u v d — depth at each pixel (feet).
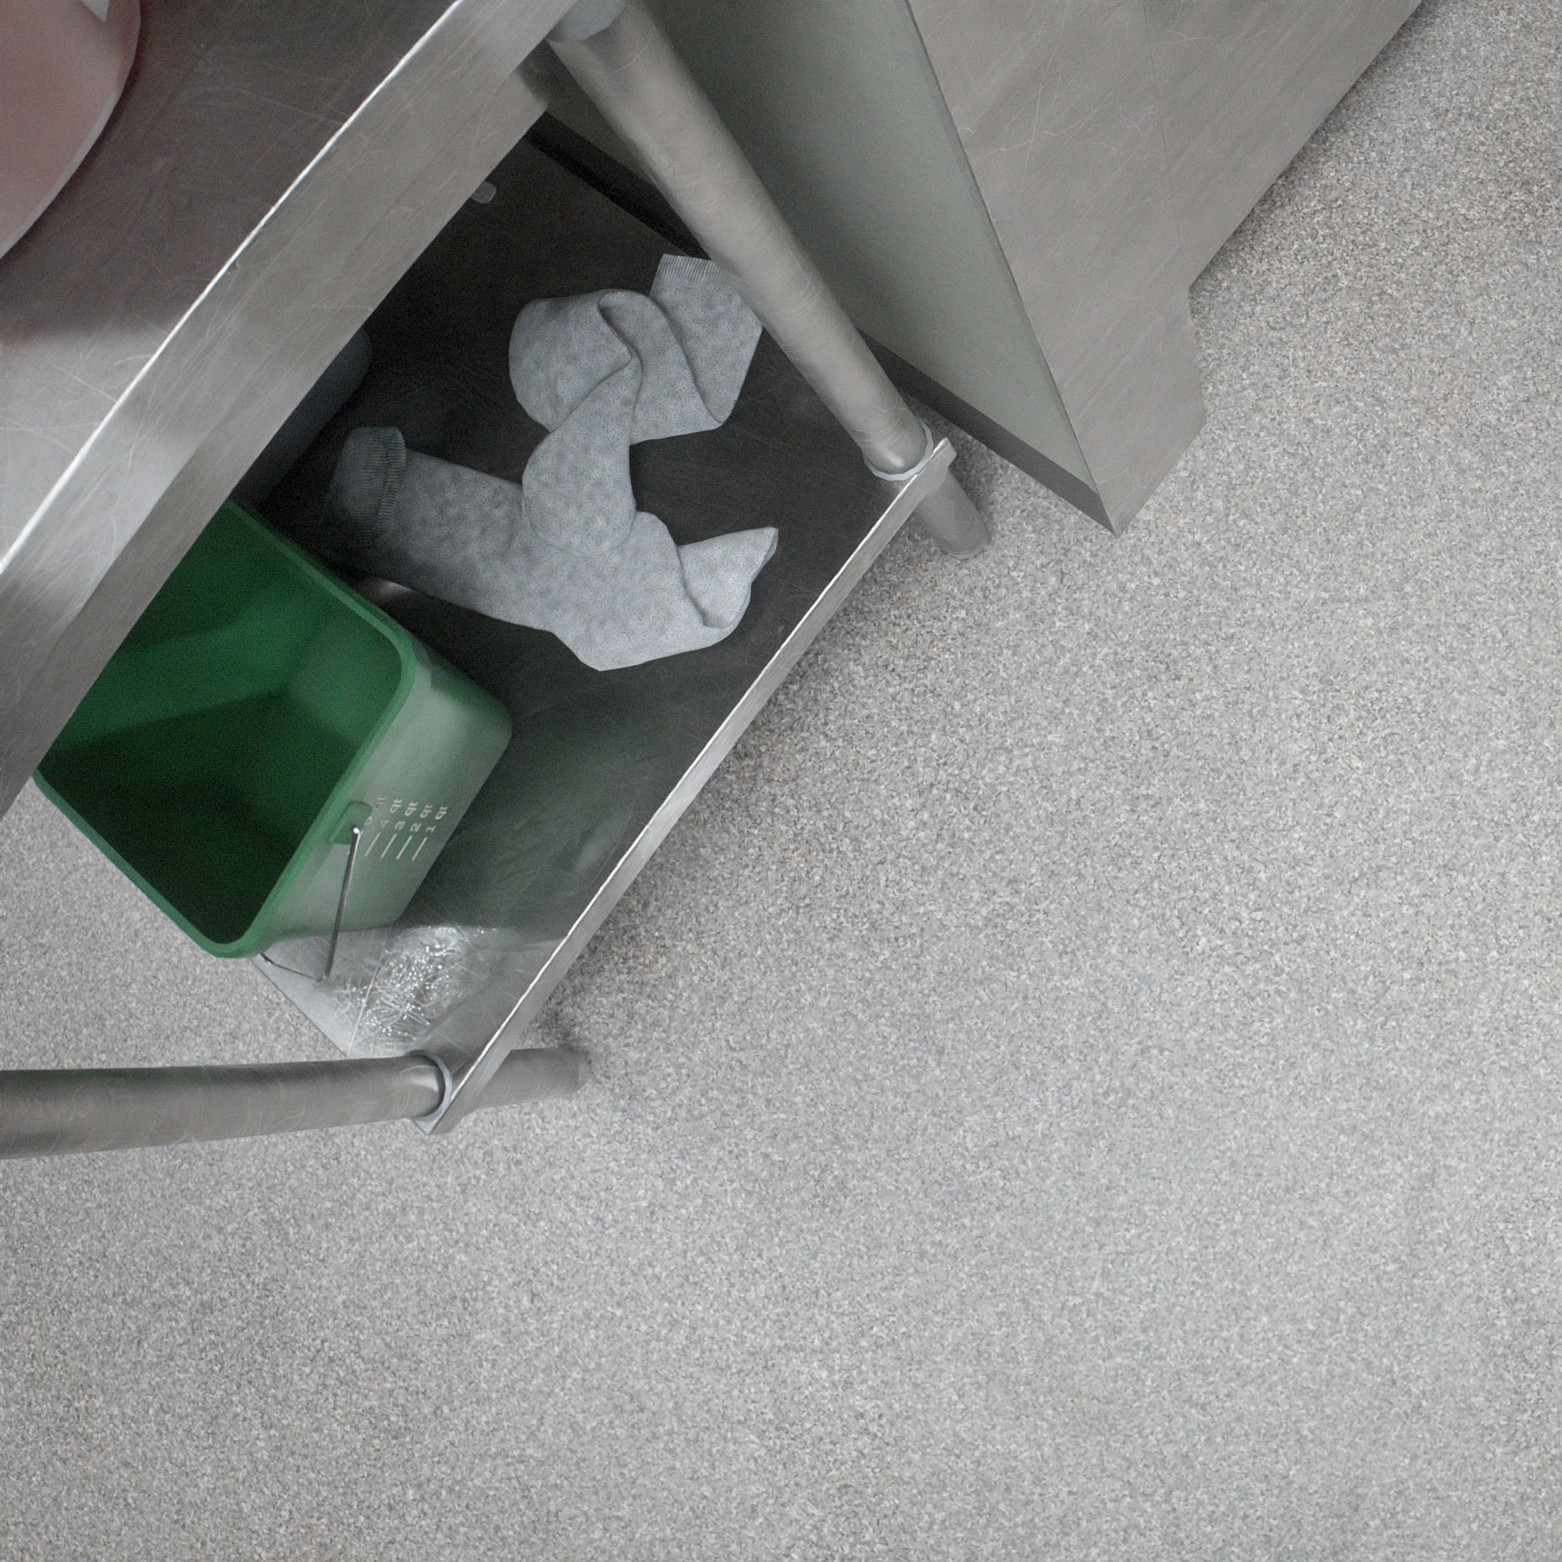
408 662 2.657
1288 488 4.272
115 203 1.287
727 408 3.425
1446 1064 3.833
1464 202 4.532
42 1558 3.251
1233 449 4.302
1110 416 3.540
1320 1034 3.852
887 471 3.387
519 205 3.605
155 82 1.327
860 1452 3.510
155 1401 3.433
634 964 3.867
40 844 3.895
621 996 3.841
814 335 2.683
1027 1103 3.790
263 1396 3.463
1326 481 4.279
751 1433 3.514
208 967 3.815
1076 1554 3.446
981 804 4.012
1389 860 3.984
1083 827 3.999
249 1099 2.306
